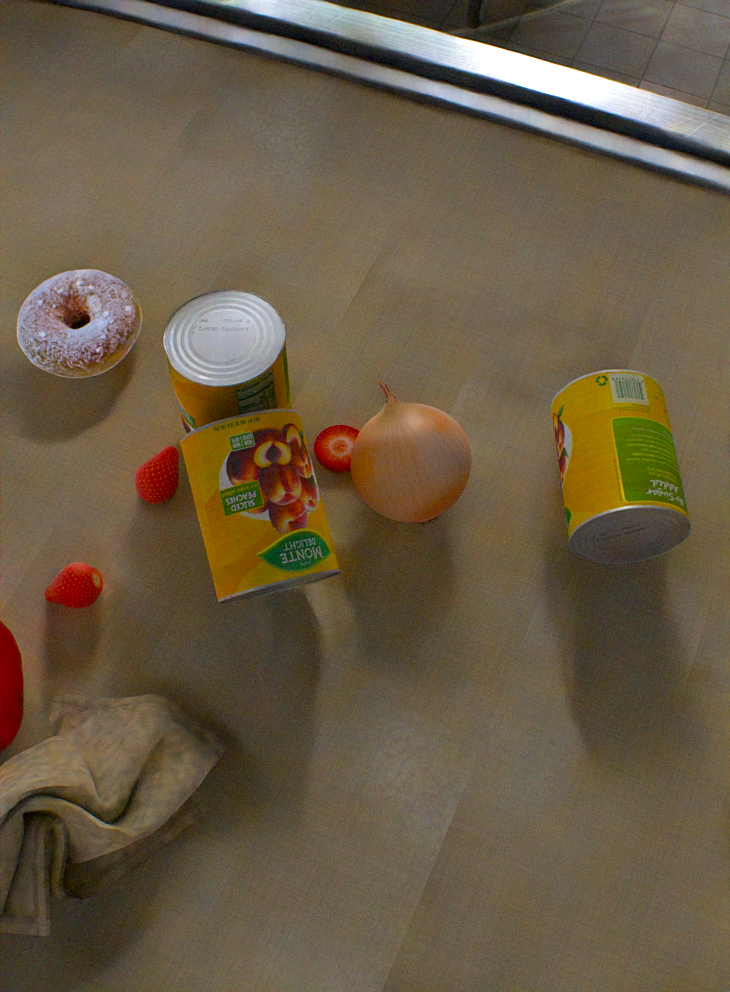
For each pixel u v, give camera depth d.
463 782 0.640
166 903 0.604
